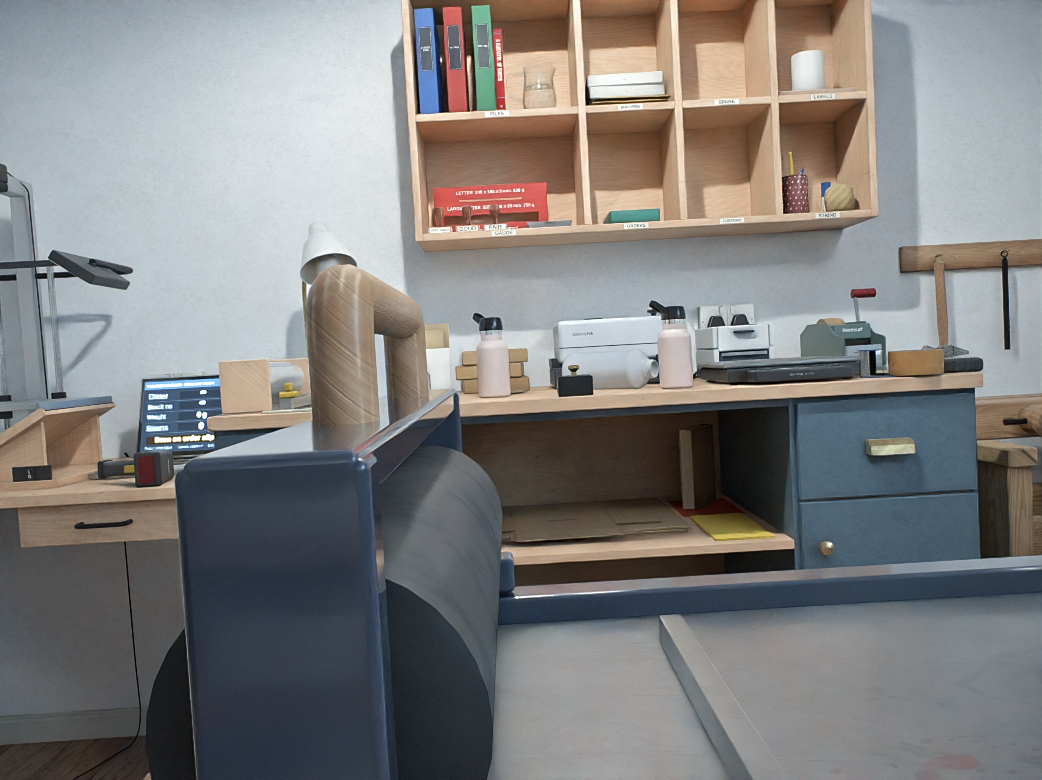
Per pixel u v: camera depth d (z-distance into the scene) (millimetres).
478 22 2084
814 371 1714
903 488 1729
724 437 2278
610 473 2337
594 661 451
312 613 191
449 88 2090
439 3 2145
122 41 2280
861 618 496
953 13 2317
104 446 2328
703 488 2153
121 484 1826
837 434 1721
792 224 2179
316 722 192
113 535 1770
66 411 1915
